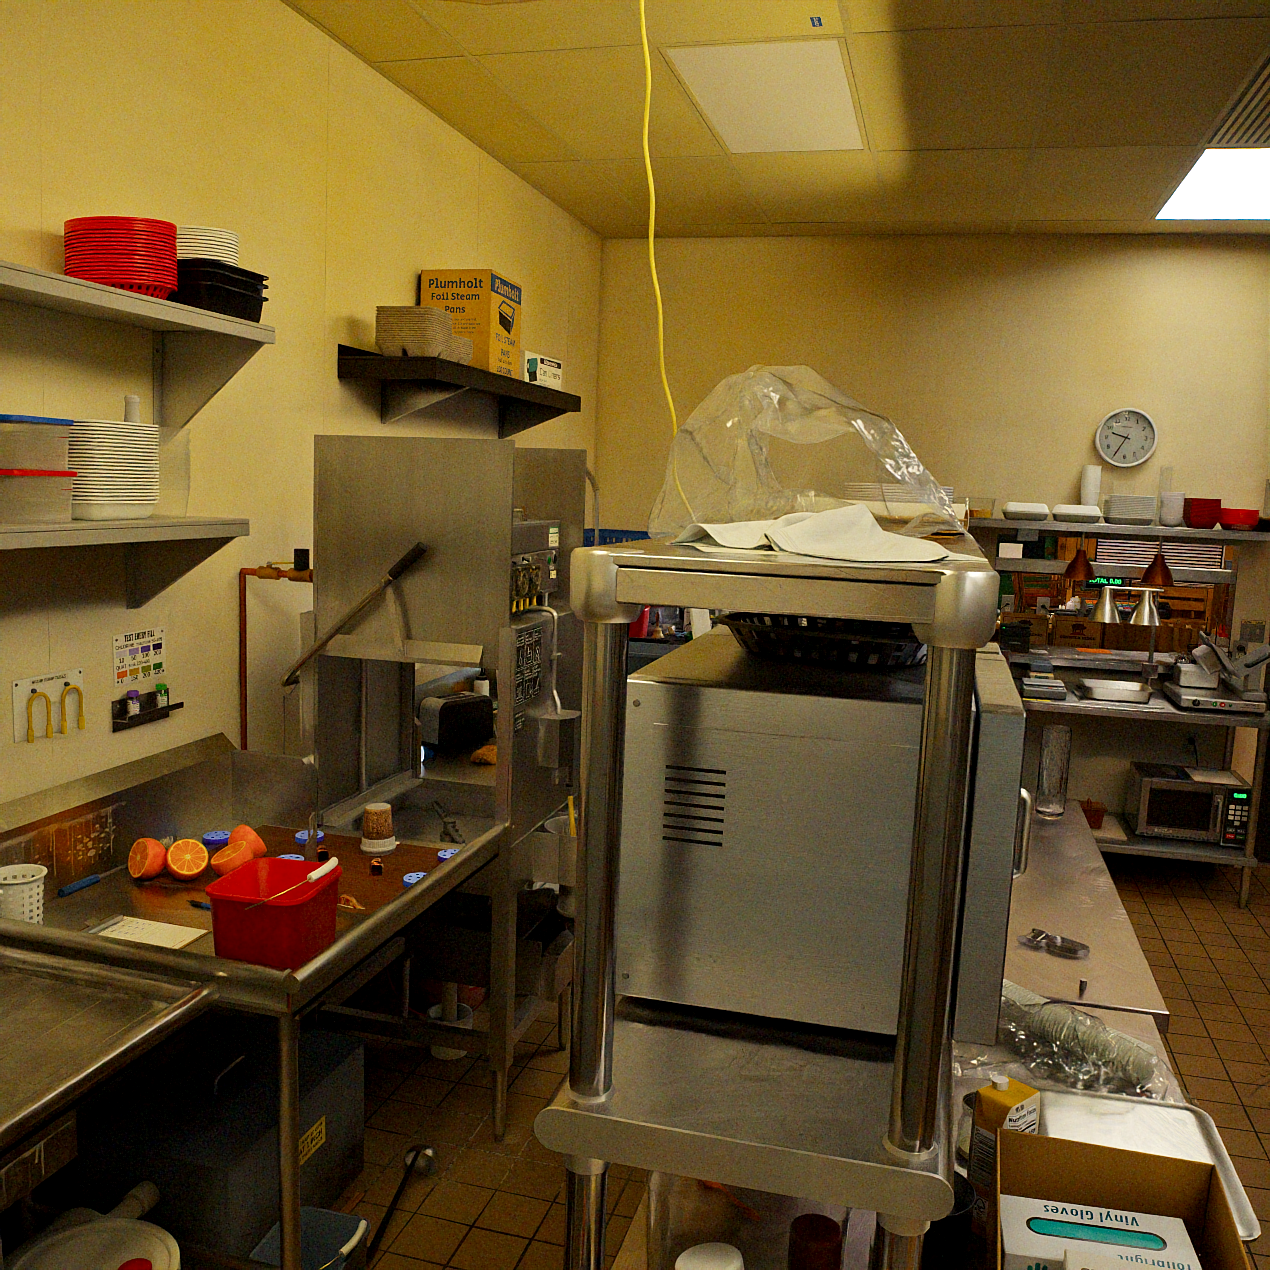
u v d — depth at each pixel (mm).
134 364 2812
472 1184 3005
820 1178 993
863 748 1157
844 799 1168
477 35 3500
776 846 1193
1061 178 4781
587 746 1029
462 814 3778
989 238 5879
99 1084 1839
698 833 1213
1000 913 1142
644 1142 1032
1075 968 2281
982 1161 1410
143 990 2128
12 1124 1638
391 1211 2810
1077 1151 1346
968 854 1147
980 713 1128
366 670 3455
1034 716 6106
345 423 3833
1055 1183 1358
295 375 3517
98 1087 1837
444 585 3025
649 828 1227
